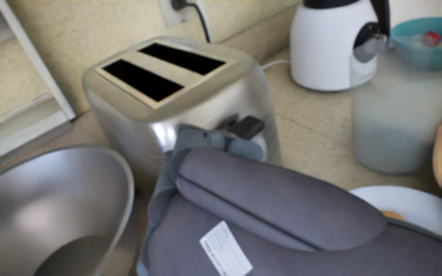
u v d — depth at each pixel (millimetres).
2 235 379
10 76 442
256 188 81
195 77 294
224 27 645
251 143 149
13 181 387
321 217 72
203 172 90
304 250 73
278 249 76
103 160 375
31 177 397
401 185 361
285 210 76
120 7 501
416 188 352
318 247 71
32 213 404
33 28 437
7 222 386
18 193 393
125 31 522
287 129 499
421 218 312
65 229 410
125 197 374
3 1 345
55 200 414
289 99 569
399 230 69
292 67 590
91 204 412
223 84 271
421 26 578
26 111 466
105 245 389
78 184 412
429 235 68
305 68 548
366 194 345
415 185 356
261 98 293
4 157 462
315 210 74
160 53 422
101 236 403
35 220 404
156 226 102
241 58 307
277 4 711
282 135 490
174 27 575
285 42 753
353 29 479
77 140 527
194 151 96
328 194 76
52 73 477
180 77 303
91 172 399
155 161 270
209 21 617
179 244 91
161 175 128
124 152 344
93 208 411
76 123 514
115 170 365
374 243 66
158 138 252
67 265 377
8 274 361
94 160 385
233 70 289
